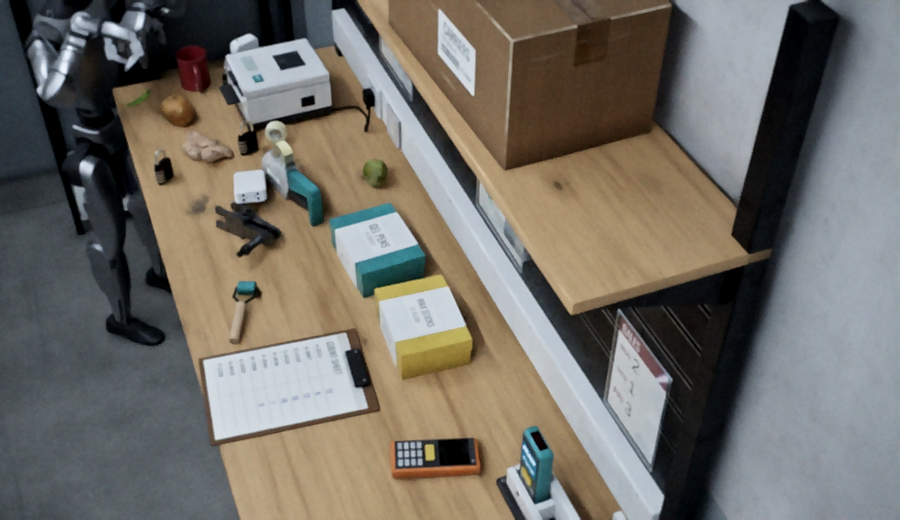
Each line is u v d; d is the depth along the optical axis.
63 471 3.041
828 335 1.281
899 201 1.109
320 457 1.986
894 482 1.231
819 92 1.187
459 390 2.112
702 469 1.598
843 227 1.205
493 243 2.210
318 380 2.120
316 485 1.939
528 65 1.306
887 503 1.253
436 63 1.531
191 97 2.874
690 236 1.313
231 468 1.965
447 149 2.350
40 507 2.950
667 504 1.684
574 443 2.018
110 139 3.018
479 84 1.402
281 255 2.404
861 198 1.164
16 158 3.990
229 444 2.006
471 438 1.988
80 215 3.765
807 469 1.395
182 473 3.041
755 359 1.449
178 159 2.667
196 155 2.645
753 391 1.475
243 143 2.653
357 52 2.772
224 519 2.928
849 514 1.331
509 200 1.361
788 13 1.107
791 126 1.168
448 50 1.472
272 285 2.331
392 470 1.936
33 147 3.988
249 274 2.356
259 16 3.999
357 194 2.571
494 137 1.402
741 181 1.376
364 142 2.730
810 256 1.276
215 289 2.319
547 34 1.288
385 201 2.552
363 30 2.769
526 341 2.086
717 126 1.397
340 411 2.062
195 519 2.927
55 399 3.239
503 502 1.917
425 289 2.219
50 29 2.705
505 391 2.112
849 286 1.221
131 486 3.005
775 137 1.180
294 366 2.147
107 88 2.935
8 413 3.196
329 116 2.815
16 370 3.324
